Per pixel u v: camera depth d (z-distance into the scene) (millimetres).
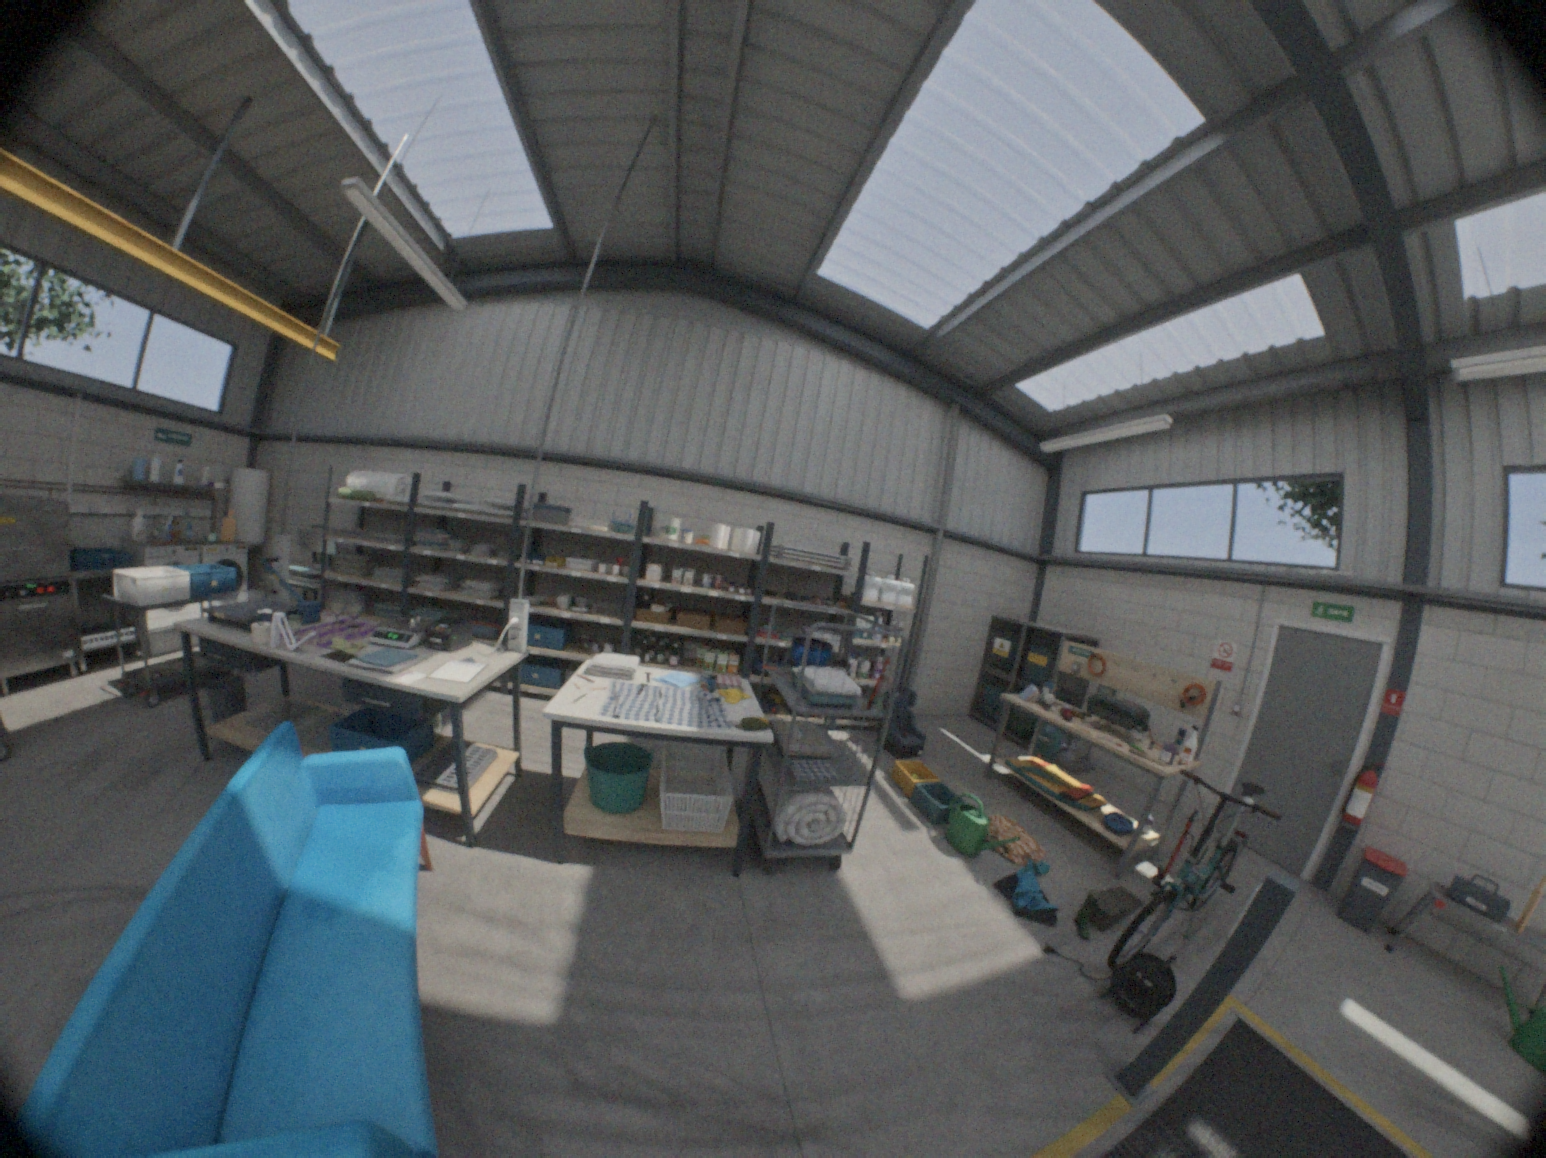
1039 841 2402
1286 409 1978
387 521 3384
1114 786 3314
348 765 1041
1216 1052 637
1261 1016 685
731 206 2792
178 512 1771
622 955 1258
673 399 4024
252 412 2475
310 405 2890
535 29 940
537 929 1252
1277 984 792
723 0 965
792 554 4262
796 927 1591
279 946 444
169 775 826
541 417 3721
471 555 3184
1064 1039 919
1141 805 2888
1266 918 543
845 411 4456
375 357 3051
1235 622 2537
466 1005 817
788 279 3740
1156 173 1155
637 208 2798
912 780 2970
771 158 2173
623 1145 557
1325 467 1703
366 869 813
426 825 1565
